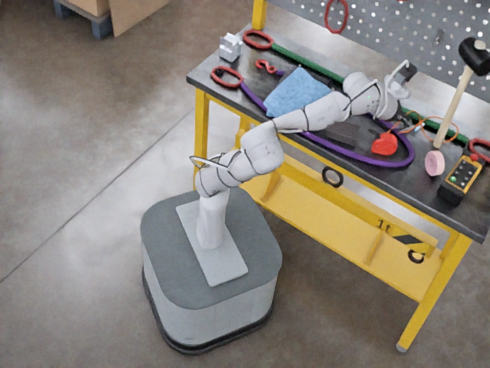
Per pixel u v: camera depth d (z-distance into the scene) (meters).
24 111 2.747
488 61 1.478
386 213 2.033
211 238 1.880
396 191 1.621
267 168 1.321
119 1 3.153
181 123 2.799
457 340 2.129
